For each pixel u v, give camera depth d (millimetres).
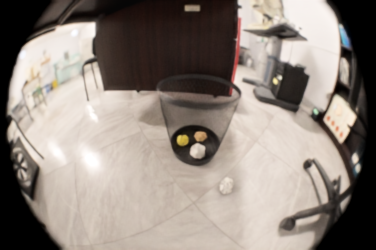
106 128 599
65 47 2629
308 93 1020
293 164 387
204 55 425
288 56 1386
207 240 199
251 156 465
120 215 240
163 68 483
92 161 395
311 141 495
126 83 551
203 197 329
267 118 728
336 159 266
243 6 2384
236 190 341
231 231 215
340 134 309
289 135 568
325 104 664
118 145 500
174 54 439
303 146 472
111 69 505
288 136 561
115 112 750
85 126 599
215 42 383
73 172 312
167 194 335
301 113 839
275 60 882
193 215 275
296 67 670
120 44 418
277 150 479
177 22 349
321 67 620
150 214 267
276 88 866
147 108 795
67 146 426
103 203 256
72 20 160
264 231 181
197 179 387
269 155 459
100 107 818
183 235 216
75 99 1033
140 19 341
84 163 374
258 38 2470
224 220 253
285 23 426
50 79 2354
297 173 338
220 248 168
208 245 183
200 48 409
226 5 270
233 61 419
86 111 767
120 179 357
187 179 387
